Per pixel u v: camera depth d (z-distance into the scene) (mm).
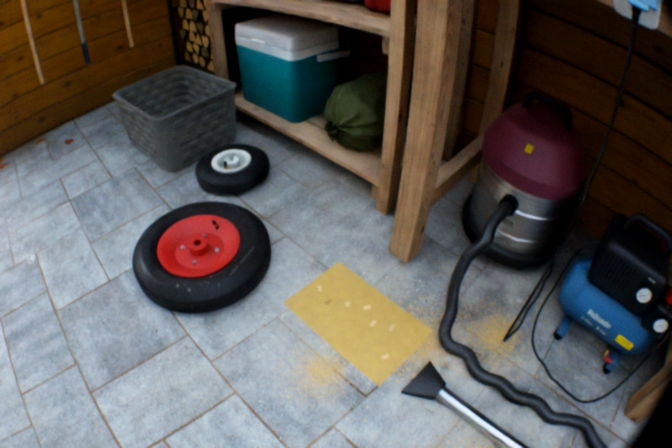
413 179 885
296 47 1275
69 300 976
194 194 1330
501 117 874
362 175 1208
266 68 1427
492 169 869
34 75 1631
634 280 557
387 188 1135
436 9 632
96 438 662
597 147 905
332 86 1487
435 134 792
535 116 791
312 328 899
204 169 1326
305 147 1521
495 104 1085
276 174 1393
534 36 936
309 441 677
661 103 649
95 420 698
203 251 1029
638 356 644
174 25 2003
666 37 549
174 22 1994
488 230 806
